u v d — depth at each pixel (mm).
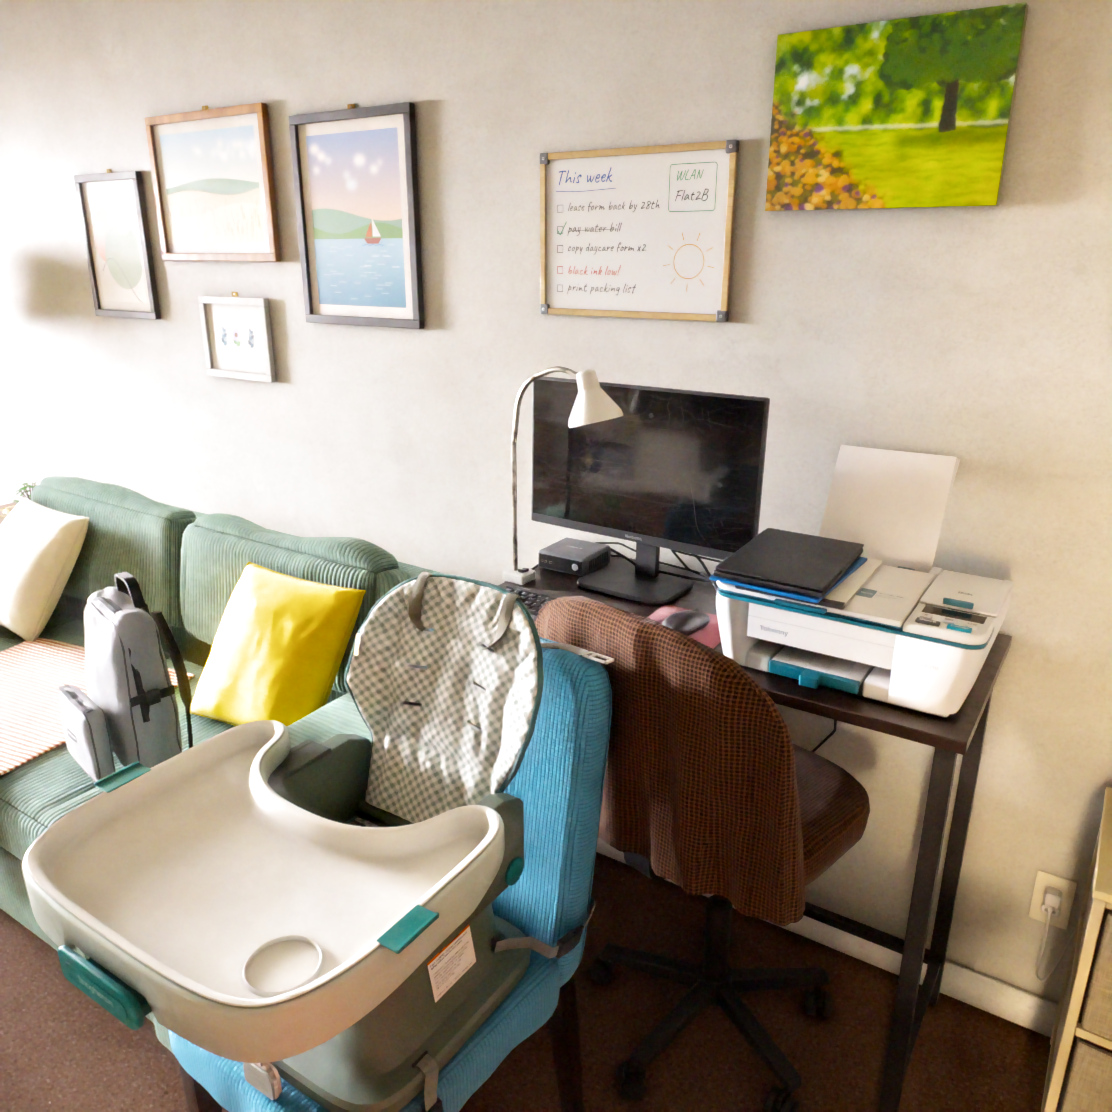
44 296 3201
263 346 2595
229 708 2098
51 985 1971
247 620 2128
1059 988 1817
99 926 957
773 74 1654
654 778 1414
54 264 3112
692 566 2027
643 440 1797
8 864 1993
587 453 1884
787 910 1332
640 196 1852
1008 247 1521
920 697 1368
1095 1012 1423
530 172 1987
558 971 1411
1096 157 1422
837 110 1585
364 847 1110
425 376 2315
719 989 1818
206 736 2126
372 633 1429
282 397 2642
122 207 2799
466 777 1343
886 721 1363
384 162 2188
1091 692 1636
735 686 1257
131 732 1859
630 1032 1855
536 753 1391
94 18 2654
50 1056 1796
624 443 1825
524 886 1435
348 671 1439
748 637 1514
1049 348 1527
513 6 1904
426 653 1398
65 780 1933
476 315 2173
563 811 1373
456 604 1388
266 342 2584
